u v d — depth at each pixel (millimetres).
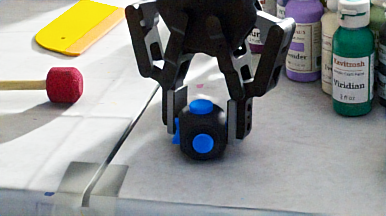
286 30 776
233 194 782
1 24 1135
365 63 868
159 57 849
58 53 1053
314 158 826
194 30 806
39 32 1099
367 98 884
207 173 813
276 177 801
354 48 861
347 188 781
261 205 766
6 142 878
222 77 977
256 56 1018
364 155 826
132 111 920
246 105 812
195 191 789
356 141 850
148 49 831
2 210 809
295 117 895
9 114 927
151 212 781
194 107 818
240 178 803
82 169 828
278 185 790
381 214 746
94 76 994
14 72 1012
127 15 828
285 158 828
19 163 843
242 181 799
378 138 852
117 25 1115
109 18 1122
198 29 804
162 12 814
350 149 836
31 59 1040
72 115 919
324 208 757
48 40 1076
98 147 861
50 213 796
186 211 775
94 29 1095
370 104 890
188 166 824
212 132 815
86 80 986
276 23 777
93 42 1066
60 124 904
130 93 955
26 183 812
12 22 1140
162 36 1078
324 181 792
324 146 843
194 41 809
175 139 833
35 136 885
